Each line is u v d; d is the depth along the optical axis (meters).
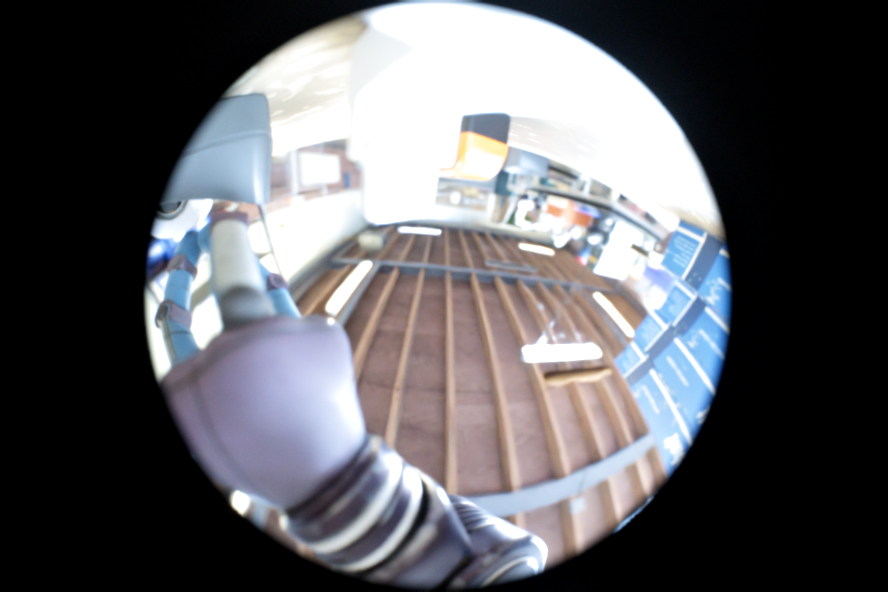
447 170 0.100
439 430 1.539
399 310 3.019
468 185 5.728
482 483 1.092
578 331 2.904
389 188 0.053
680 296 0.129
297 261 2.804
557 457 1.141
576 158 0.120
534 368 2.035
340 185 3.563
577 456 1.168
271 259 2.130
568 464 1.014
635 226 0.619
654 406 0.138
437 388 1.947
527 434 1.483
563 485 0.840
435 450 1.363
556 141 0.100
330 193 3.252
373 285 3.561
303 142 0.132
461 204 6.731
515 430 1.534
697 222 0.060
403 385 1.877
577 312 3.172
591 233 0.787
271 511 0.466
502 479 1.111
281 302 0.084
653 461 0.692
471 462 1.271
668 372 0.132
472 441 1.452
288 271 2.585
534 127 0.088
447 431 1.455
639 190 0.107
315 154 2.260
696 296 0.099
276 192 1.803
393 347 2.378
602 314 2.853
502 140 0.078
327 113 0.077
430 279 3.946
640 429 1.135
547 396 1.684
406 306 3.123
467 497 0.965
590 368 1.423
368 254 4.805
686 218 0.075
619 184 0.129
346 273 3.672
